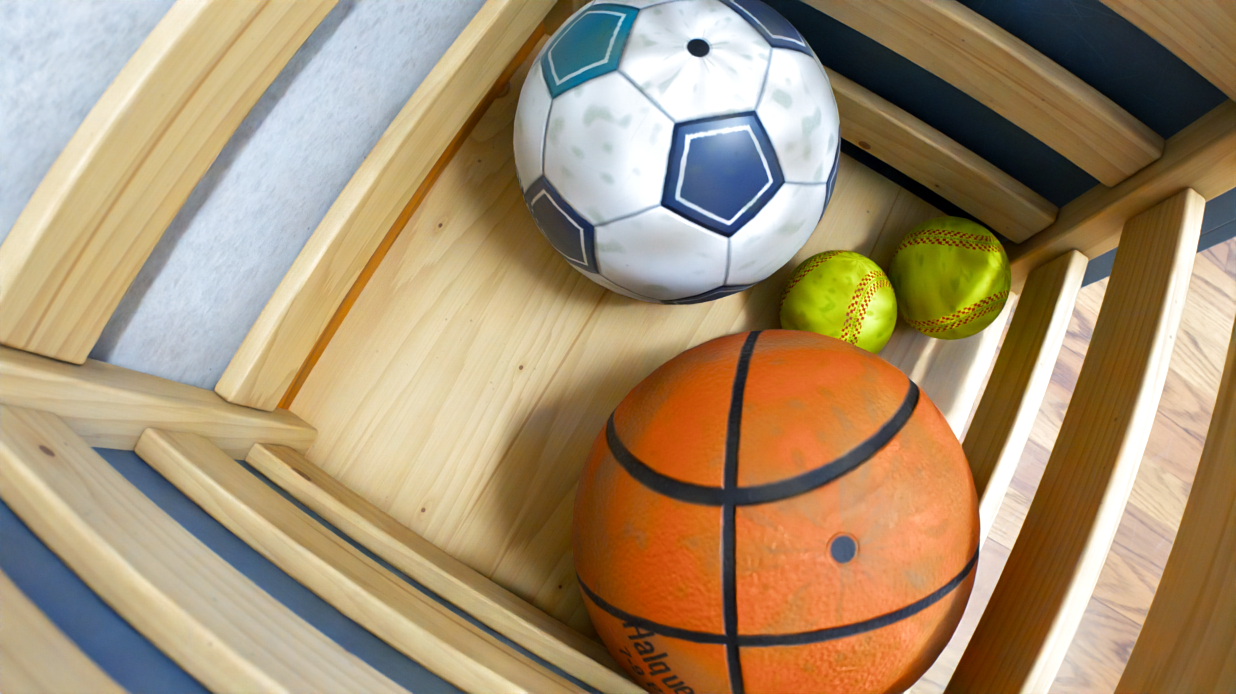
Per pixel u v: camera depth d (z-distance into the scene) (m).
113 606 0.169
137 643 0.164
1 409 0.199
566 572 0.494
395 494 0.504
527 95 0.399
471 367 0.526
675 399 0.335
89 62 0.217
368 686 0.200
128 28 0.225
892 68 0.468
